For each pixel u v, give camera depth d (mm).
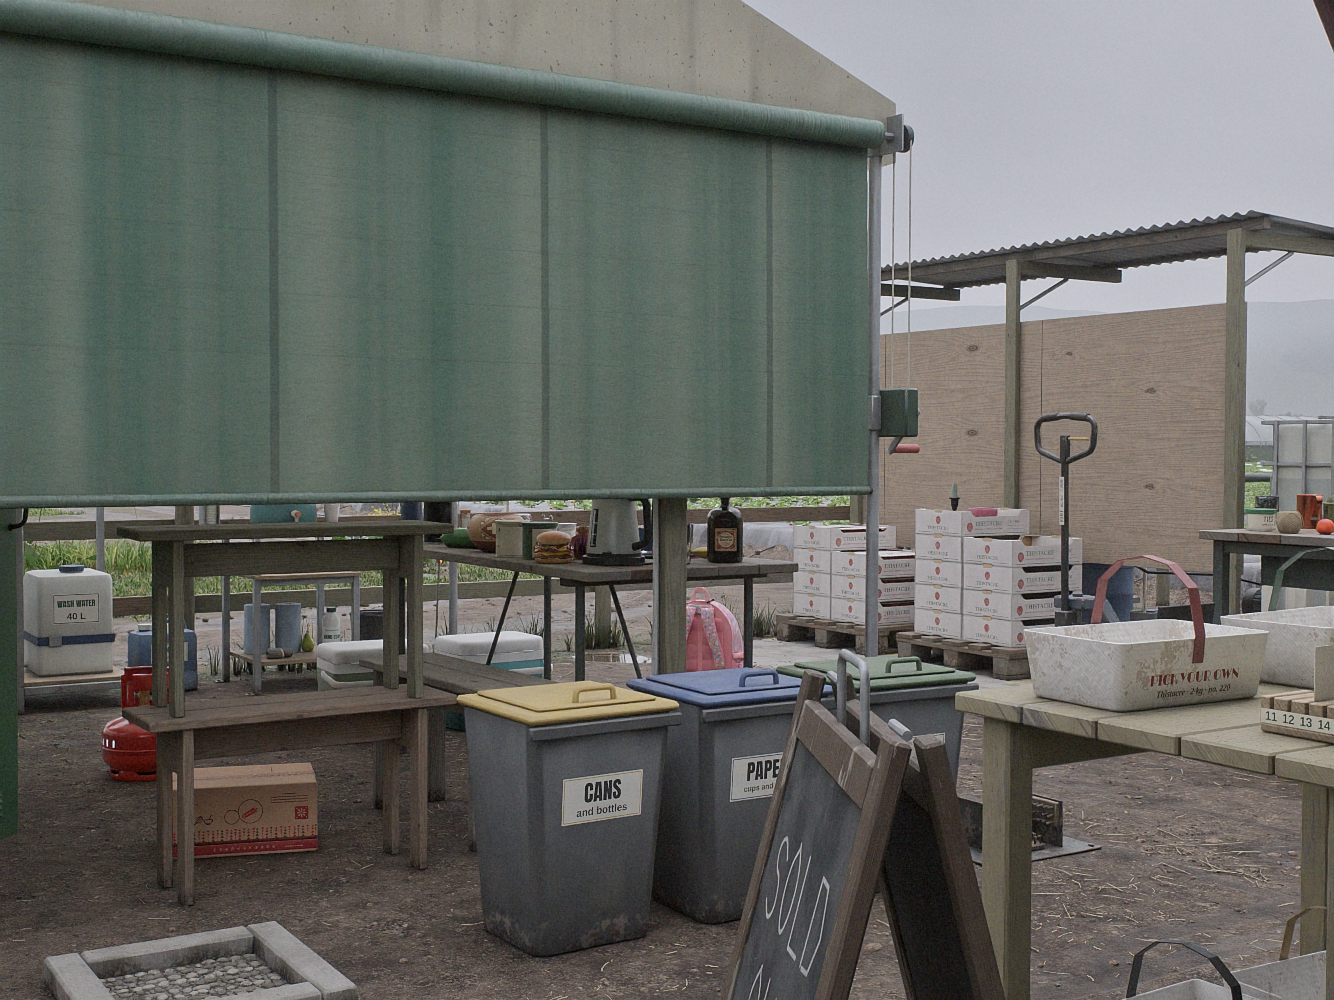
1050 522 7955
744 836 3553
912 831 1556
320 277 3611
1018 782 1998
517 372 3881
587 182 3983
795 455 4345
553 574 4393
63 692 6346
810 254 4363
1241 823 4517
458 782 5028
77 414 3330
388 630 4107
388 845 4139
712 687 3556
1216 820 4557
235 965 3211
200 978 3139
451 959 3288
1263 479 7357
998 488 8265
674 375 4127
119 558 13255
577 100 3890
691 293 4154
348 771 5196
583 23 3955
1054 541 7708
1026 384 8085
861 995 3085
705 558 4694
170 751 3738
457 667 4520
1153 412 7393
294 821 4150
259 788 4122
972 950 1374
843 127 4322
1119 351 7563
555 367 3938
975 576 7536
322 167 3612
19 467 3271
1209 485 7127
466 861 4069
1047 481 7969
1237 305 6947
